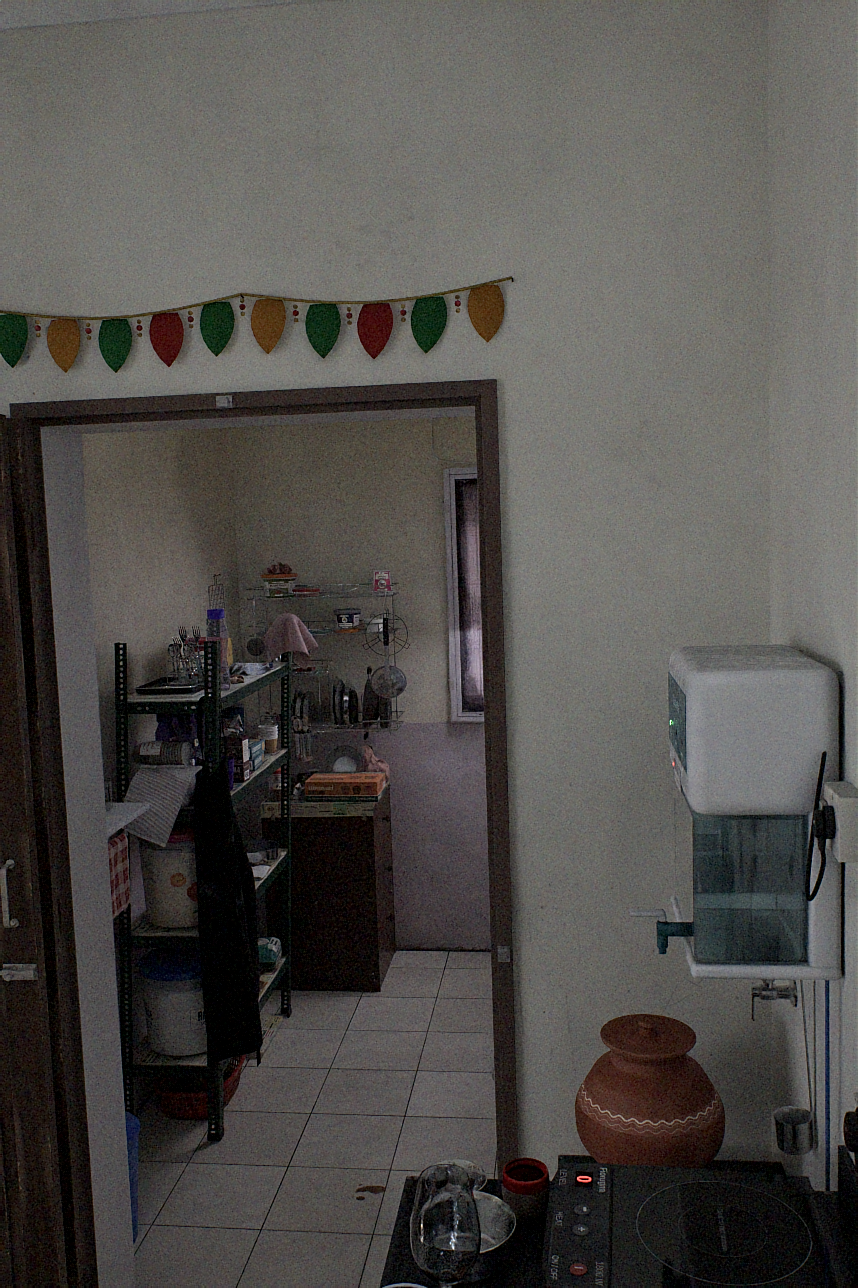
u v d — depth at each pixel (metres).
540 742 2.235
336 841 4.491
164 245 2.222
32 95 2.222
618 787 2.226
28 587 2.274
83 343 2.262
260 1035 3.417
